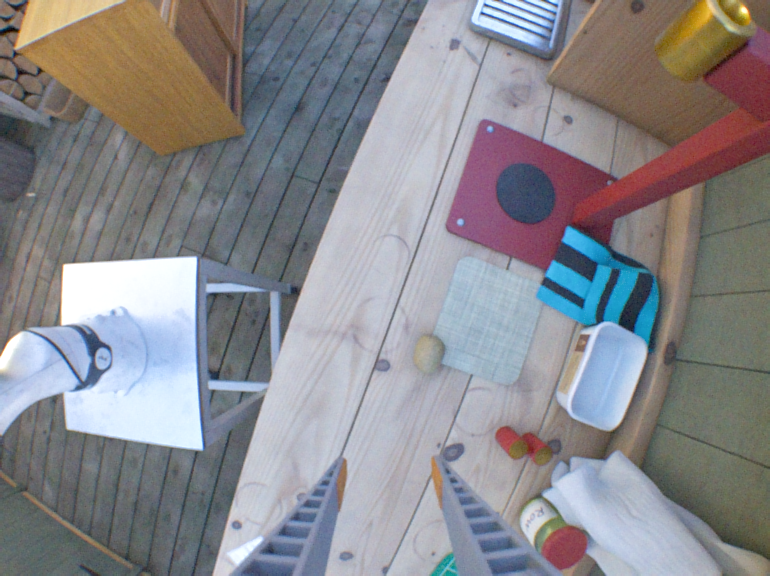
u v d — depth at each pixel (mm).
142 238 1348
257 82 1410
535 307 469
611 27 345
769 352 270
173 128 1201
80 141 1392
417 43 506
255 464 451
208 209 1358
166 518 1244
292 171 1373
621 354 460
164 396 577
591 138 494
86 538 1200
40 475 1244
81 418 570
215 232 1351
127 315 588
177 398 577
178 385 579
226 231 1352
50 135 1400
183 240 1351
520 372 464
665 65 168
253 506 445
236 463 1273
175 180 1370
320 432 456
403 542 442
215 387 1099
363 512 446
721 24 122
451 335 465
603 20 341
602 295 452
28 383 328
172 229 1352
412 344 466
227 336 1317
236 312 1325
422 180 485
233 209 1359
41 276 1331
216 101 1113
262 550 75
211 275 659
